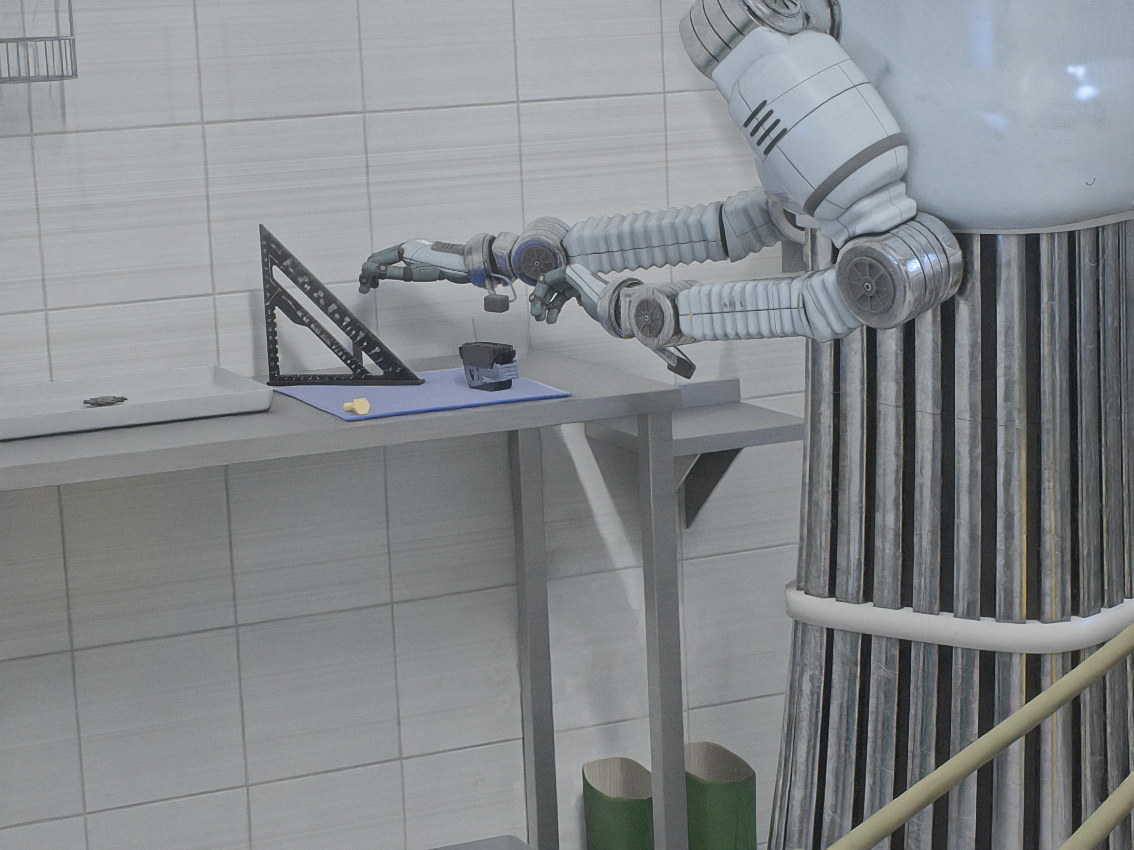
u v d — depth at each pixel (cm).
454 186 325.5
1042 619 260.4
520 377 305.2
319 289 304.9
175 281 312.5
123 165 308.0
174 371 308.5
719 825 333.7
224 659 321.4
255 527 320.8
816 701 276.9
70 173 305.6
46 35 302.3
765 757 355.1
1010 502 258.9
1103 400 261.9
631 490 341.3
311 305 319.9
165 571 316.8
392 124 321.0
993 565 263.2
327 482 323.8
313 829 329.3
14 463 266.2
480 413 285.0
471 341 329.2
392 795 333.2
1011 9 247.7
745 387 346.2
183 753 320.9
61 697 313.7
